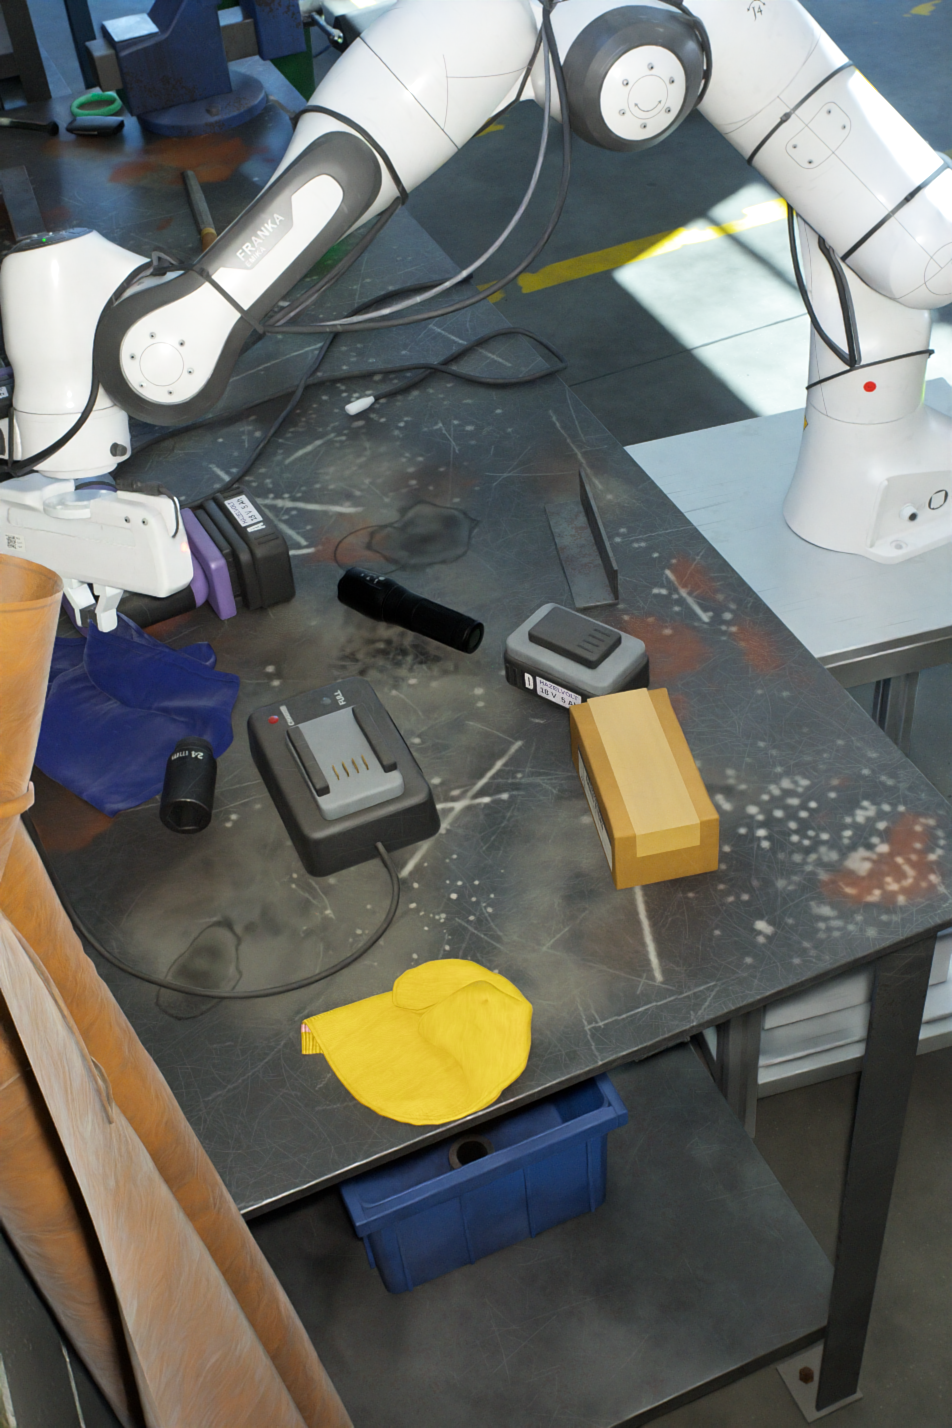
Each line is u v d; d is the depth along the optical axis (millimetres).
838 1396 1813
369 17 4770
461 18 1181
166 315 1173
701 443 1777
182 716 1396
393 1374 1692
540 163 1181
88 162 2262
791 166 1339
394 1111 1103
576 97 1194
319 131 1181
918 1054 2029
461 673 1424
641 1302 1726
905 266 1348
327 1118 1107
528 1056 1129
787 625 1548
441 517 1592
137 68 2246
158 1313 686
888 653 1537
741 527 1664
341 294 1931
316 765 1252
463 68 1190
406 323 1168
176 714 1395
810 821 1264
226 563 1459
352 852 1257
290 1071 1137
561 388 1742
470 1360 1696
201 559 1475
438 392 1757
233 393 1791
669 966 1175
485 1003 1142
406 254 1989
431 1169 1856
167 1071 1146
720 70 1263
